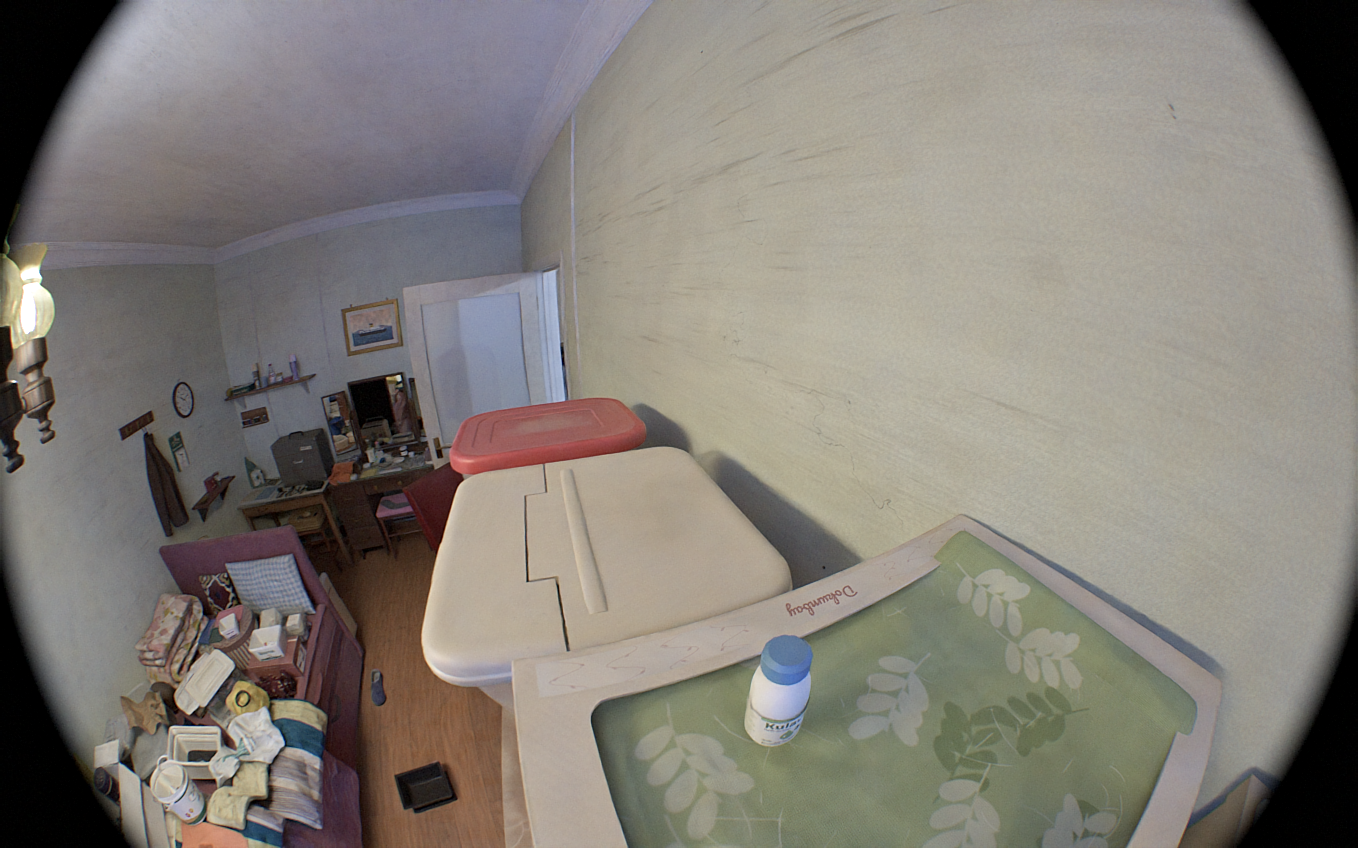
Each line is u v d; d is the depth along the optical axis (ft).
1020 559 0.741
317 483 7.150
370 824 2.420
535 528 1.336
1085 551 0.637
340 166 4.122
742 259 1.769
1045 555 0.750
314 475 7.349
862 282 1.218
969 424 0.960
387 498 8.810
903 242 1.037
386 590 7.460
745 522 1.375
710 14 1.454
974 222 0.812
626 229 2.940
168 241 2.641
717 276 1.976
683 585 1.088
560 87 3.565
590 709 0.500
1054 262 0.641
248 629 3.037
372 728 4.088
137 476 2.257
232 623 2.898
